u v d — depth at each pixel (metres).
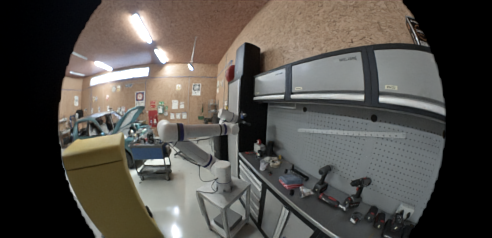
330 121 0.858
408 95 0.185
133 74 3.625
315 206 0.607
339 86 0.561
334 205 0.553
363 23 0.406
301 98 0.845
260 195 1.096
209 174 2.475
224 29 2.536
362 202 0.490
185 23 1.956
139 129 2.613
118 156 0.504
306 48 1.025
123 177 0.515
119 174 0.485
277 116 1.519
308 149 1.078
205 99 5.674
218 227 1.030
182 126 0.707
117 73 3.046
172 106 4.946
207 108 5.794
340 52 0.503
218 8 1.648
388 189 0.330
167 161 2.702
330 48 0.777
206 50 3.822
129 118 2.192
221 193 0.959
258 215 1.149
